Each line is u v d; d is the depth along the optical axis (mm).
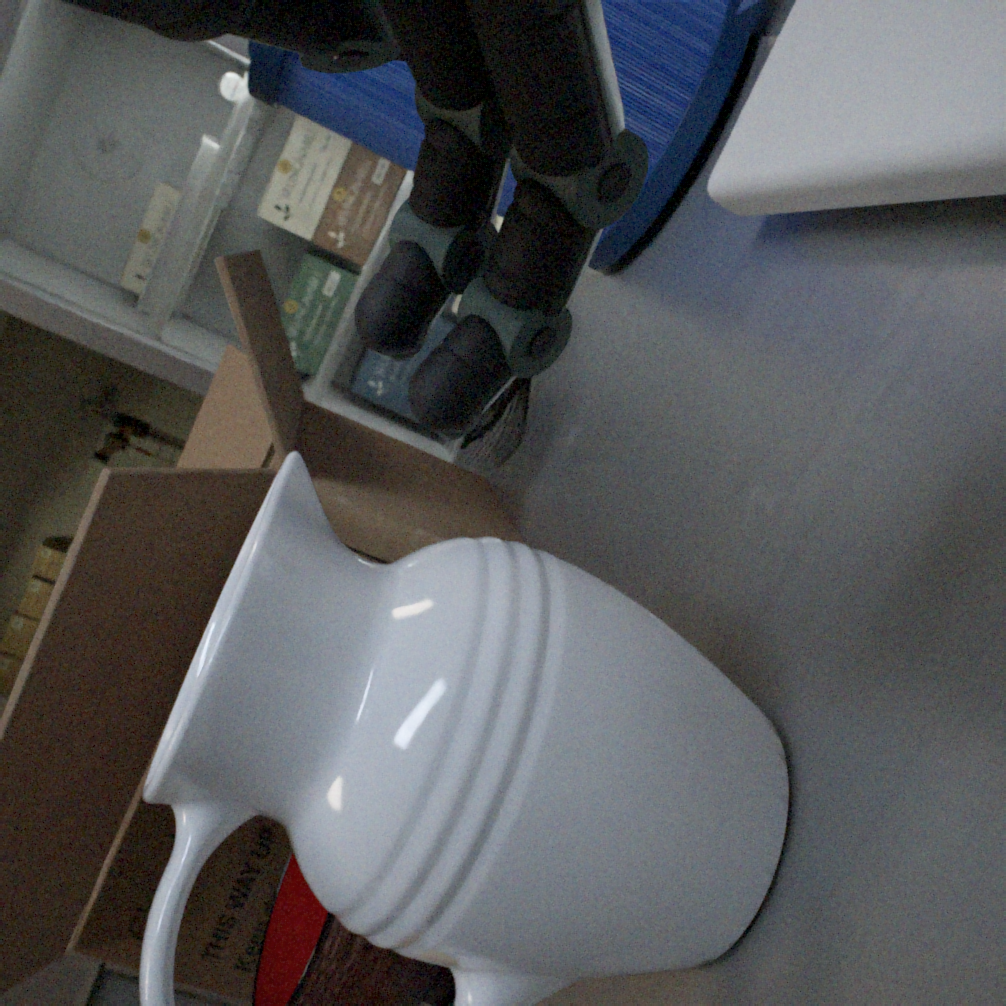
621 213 140
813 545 288
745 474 343
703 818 229
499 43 115
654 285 518
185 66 2177
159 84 2180
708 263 458
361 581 238
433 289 150
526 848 212
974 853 194
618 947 230
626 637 237
